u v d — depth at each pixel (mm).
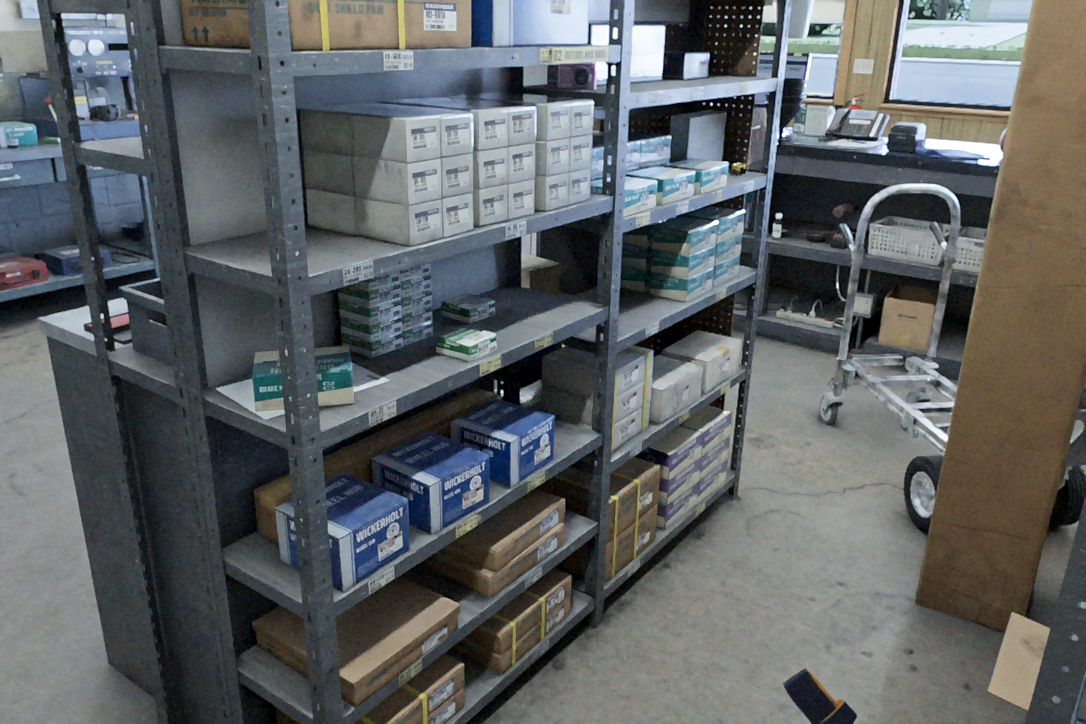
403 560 1689
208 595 1745
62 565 2660
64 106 1555
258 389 1491
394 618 1827
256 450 1744
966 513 2390
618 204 2026
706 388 2712
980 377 2255
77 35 4911
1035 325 2146
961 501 2387
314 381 1402
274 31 1202
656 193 2229
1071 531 2943
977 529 2388
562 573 2294
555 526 2175
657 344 3143
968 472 2351
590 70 2029
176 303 1518
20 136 4500
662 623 2455
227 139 1524
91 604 2488
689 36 2724
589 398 2285
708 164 2439
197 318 1552
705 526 2931
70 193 1627
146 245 5271
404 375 1672
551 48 1703
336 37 1308
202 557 1715
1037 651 1520
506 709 2138
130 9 1361
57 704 2127
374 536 1620
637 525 2530
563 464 2095
